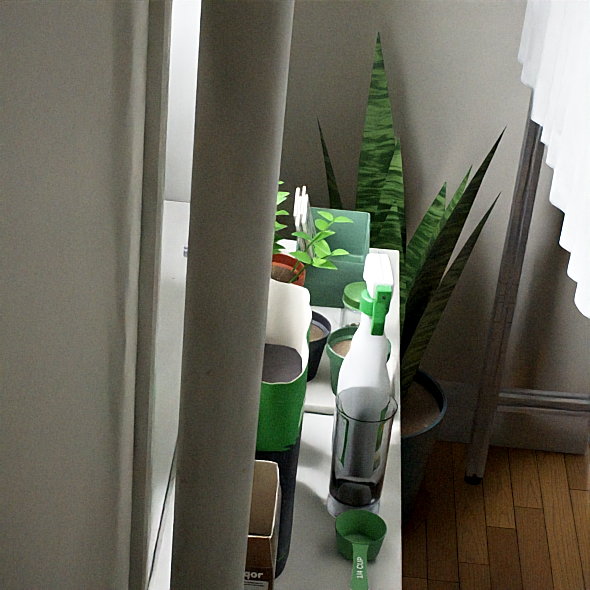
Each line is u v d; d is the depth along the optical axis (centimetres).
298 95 275.4
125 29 94.0
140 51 102.8
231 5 95.9
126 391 115.1
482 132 277.2
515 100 273.6
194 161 103.7
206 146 101.8
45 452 79.1
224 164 101.7
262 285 108.0
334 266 195.8
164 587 152.3
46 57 68.2
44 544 81.9
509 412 307.8
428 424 275.4
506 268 274.9
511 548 285.2
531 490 300.7
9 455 68.9
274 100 100.2
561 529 291.2
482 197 284.0
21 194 65.5
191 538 118.9
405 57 270.5
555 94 222.0
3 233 62.5
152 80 107.8
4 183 61.7
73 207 80.3
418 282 257.1
